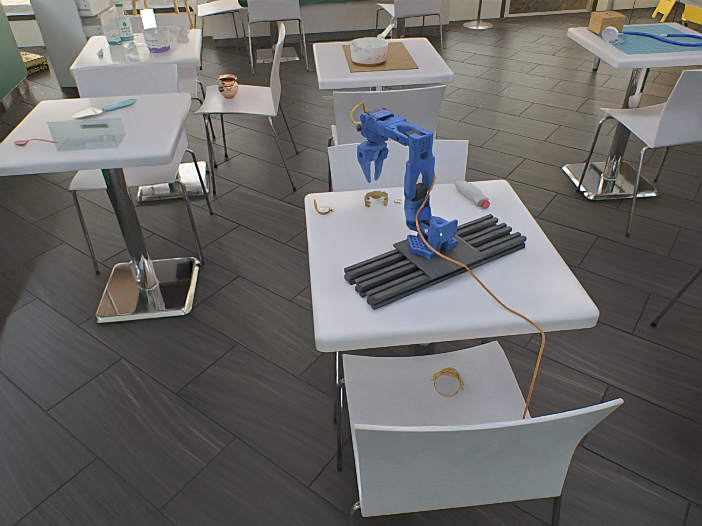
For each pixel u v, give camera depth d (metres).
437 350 2.064
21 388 1.964
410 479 1.032
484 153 3.409
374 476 1.030
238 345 2.110
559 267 1.214
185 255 2.600
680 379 1.927
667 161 3.262
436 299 1.136
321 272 1.219
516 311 1.101
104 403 1.899
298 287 2.387
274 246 2.644
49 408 1.888
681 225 2.708
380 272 1.165
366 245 1.300
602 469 1.655
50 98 4.380
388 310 1.112
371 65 2.386
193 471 1.680
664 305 2.239
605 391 1.893
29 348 2.125
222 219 2.854
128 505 1.597
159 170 2.317
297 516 1.558
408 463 0.987
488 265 1.226
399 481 1.037
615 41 2.615
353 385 1.343
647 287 2.333
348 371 1.377
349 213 1.419
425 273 1.153
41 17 4.266
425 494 1.068
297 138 3.657
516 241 1.247
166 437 1.781
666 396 1.869
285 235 2.718
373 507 1.088
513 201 1.448
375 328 1.071
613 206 2.867
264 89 3.144
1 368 2.044
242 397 1.905
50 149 1.778
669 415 1.807
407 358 1.435
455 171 1.743
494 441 0.914
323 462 1.694
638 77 2.704
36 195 3.105
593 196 2.913
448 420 1.271
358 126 1.236
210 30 5.797
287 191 3.079
